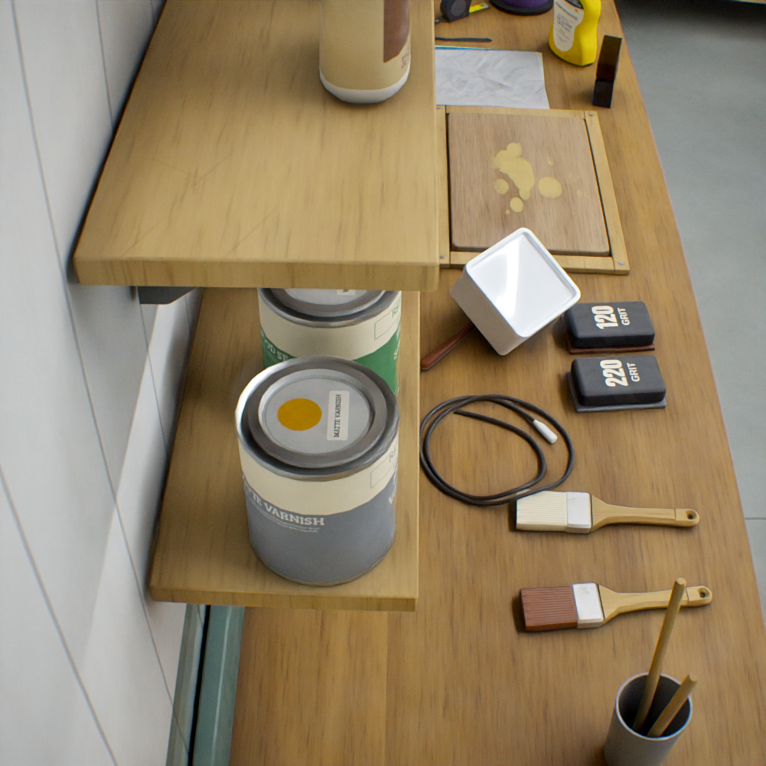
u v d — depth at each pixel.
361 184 0.641
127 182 0.642
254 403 0.767
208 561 0.829
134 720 0.781
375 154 0.661
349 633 1.205
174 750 0.934
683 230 3.056
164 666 0.897
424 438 1.393
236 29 0.763
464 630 1.209
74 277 0.621
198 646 1.068
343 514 0.762
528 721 1.134
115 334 0.724
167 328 0.897
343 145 0.667
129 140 0.670
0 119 0.481
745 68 3.679
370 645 1.195
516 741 1.118
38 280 0.554
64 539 0.611
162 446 0.888
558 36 1.987
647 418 1.420
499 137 1.801
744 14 3.960
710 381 1.466
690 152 3.313
